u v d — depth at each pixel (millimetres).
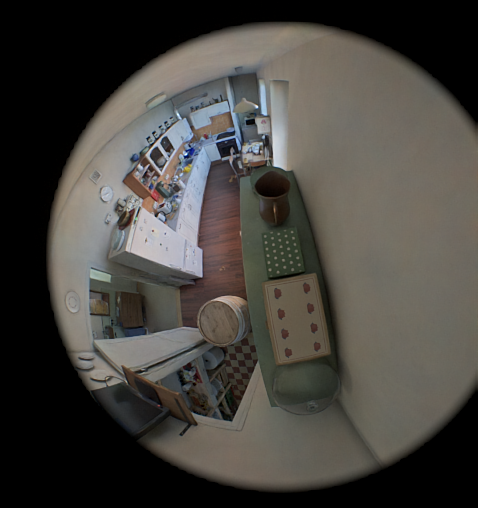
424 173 76
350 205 255
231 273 2485
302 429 238
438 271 85
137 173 1106
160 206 1770
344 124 170
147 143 1144
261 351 437
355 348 289
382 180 148
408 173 99
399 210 134
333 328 461
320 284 513
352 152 190
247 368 1950
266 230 580
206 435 155
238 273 2486
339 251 352
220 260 2560
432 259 93
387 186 143
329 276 455
